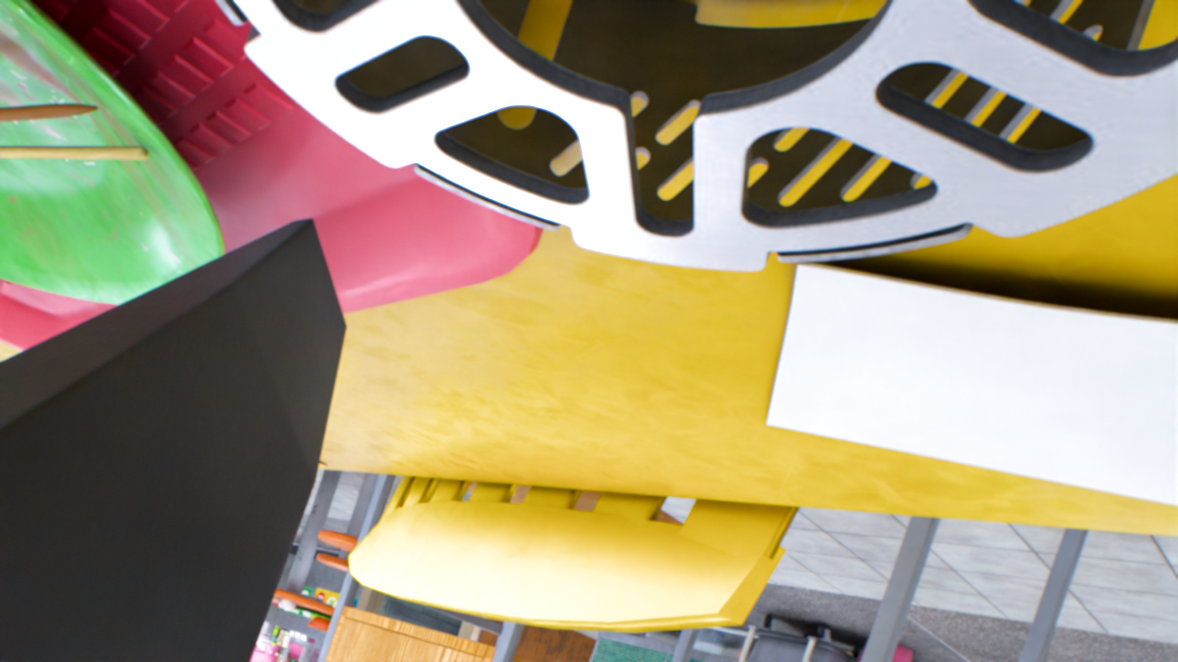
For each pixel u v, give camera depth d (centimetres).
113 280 32.5
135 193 26.7
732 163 12.8
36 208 31.5
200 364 5.7
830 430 31.4
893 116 11.0
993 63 9.8
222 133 24.3
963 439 28.7
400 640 168.7
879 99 10.9
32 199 31.2
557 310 29.6
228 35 19.9
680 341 28.9
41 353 5.3
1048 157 11.1
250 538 6.6
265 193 26.9
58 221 31.4
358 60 13.3
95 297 34.2
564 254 25.9
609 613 49.1
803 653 472.9
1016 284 20.5
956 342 23.4
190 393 5.7
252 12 13.0
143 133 20.6
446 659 158.4
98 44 21.9
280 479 6.8
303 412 7.0
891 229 13.1
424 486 70.0
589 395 36.2
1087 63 9.5
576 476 48.7
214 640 6.4
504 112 20.5
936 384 25.8
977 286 21.1
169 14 20.0
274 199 27.1
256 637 6.9
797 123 11.6
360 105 14.5
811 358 26.8
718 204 13.8
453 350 36.2
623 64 15.9
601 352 31.7
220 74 21.5
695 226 14.6
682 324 27.7
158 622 5.8
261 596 6.9
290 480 7.0
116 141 24.2
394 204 24.2
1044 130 12.0
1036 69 9.7
